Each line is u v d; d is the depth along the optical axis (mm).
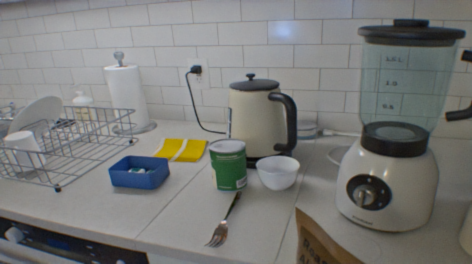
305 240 360
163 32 1036
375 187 512
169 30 1027
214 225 588
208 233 568
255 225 583
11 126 832
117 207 658
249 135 763
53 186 706
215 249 529
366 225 548
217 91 1074
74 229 605
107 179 773
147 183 706
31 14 1161
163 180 745
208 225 589
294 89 991
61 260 742
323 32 891
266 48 959
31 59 1261
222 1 935
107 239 586
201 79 1066
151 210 643
